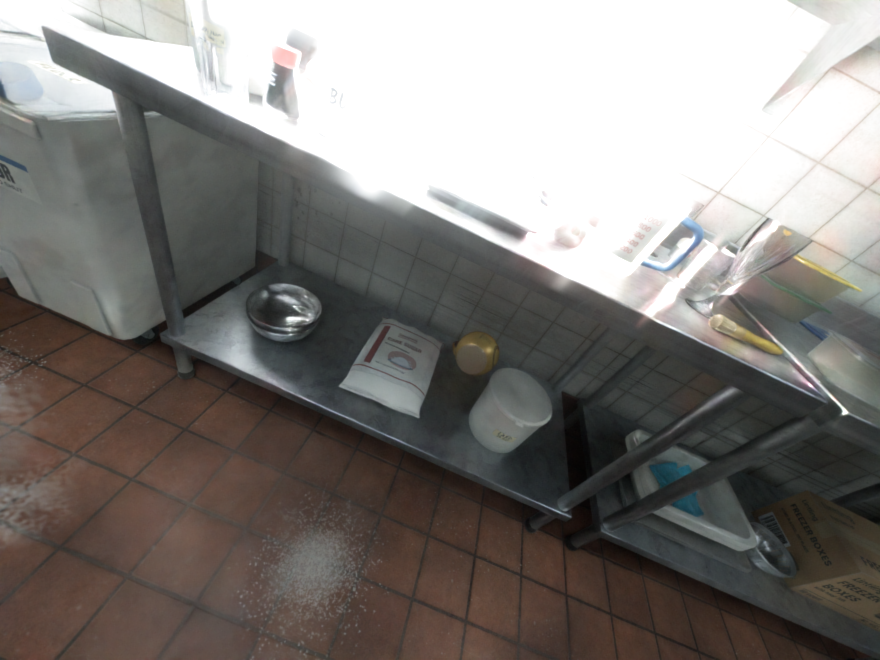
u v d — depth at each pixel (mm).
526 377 1076
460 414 1106
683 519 982
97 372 971
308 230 1301
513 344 1391
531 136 946
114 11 1008
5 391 855
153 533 764
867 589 977
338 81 517
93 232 738
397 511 997
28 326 992
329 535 889
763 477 1497
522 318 1306
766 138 830
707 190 923
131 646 636
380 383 981
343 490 984
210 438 954
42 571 663
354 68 499
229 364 930
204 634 682
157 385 1007
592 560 1110
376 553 898
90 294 836
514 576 984
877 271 938
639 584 1109
